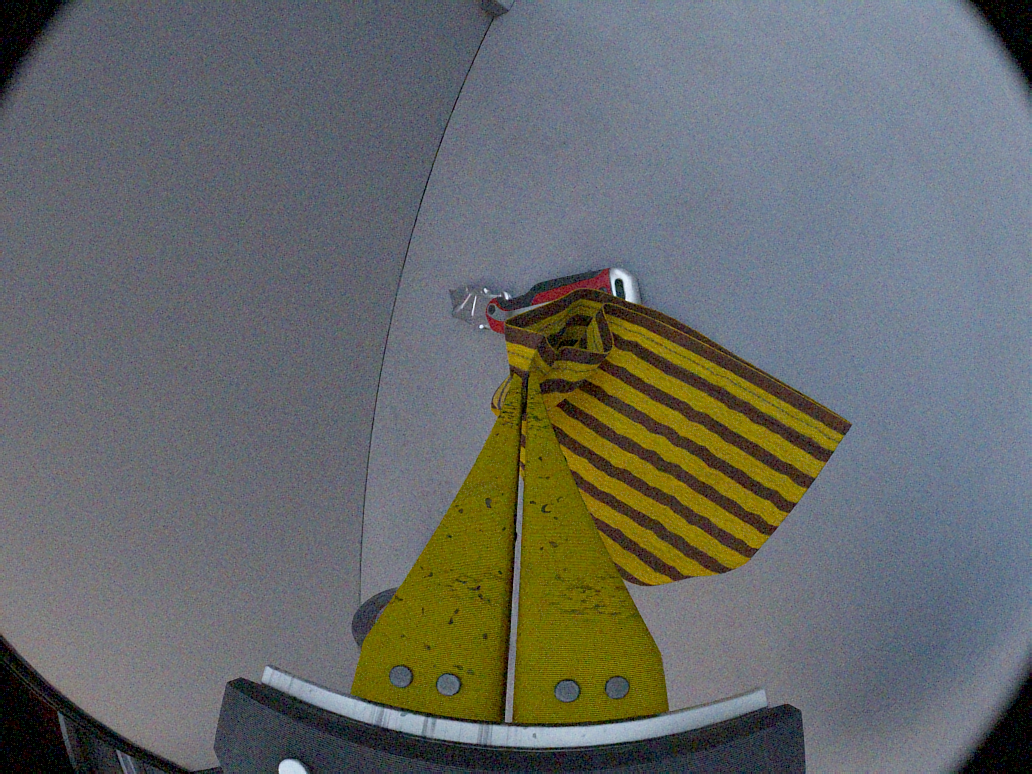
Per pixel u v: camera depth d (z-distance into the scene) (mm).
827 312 117
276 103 179
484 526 75
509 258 248
